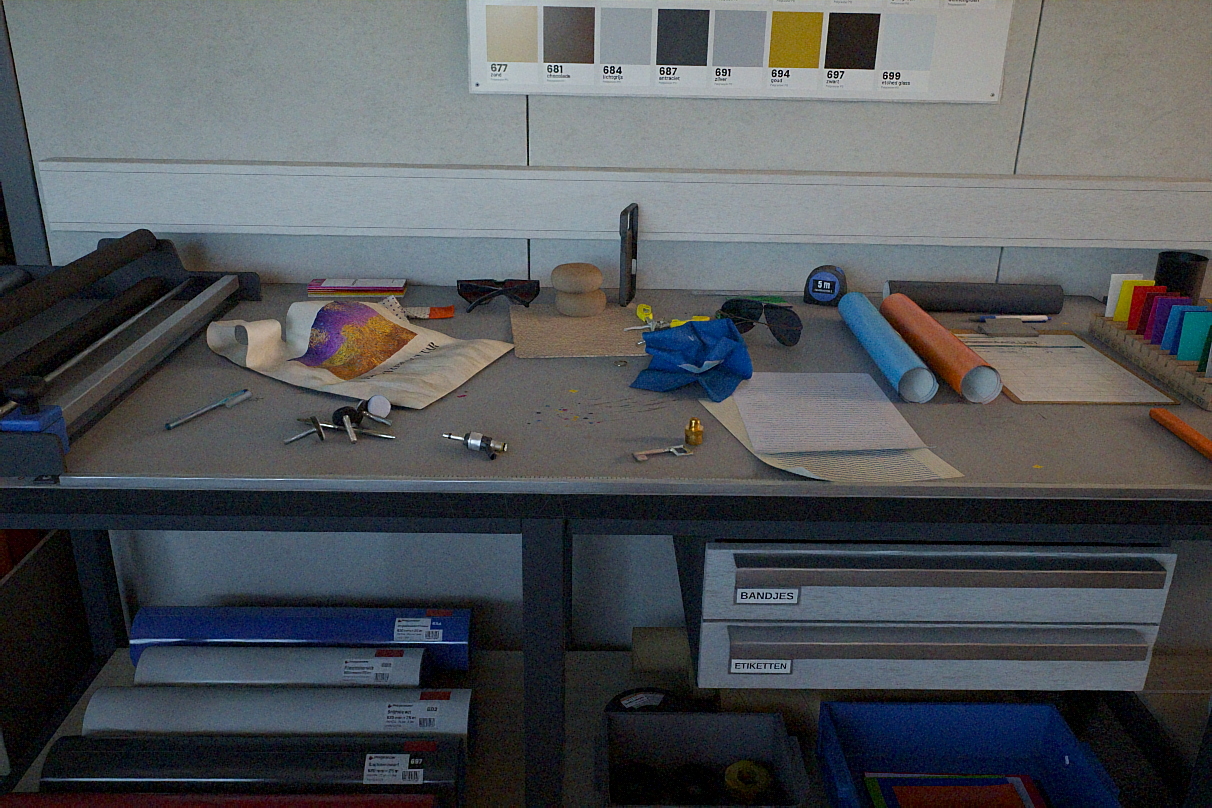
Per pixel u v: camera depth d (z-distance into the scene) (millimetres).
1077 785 1615
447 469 1131
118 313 1547
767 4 1692
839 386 1401
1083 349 1572
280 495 1075
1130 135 1789
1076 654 1203
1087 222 1788
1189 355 1438
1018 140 1790
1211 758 1334
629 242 1753
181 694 1690
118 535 2049
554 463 1151
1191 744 1807
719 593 1203
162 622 1894
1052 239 1798
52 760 1547
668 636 1939
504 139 1773
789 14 1698
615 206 1763
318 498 1077
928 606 1215
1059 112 1773
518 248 1845
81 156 1772
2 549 1943
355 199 1751
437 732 1662
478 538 2065
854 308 1612
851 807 1527
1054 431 1270
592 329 1620
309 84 1734
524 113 1758
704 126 1771
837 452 1193
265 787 1540
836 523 1181
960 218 1781
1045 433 1263
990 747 1741
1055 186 1764
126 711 1661
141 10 1686
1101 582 1167
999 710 1712
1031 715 1717
